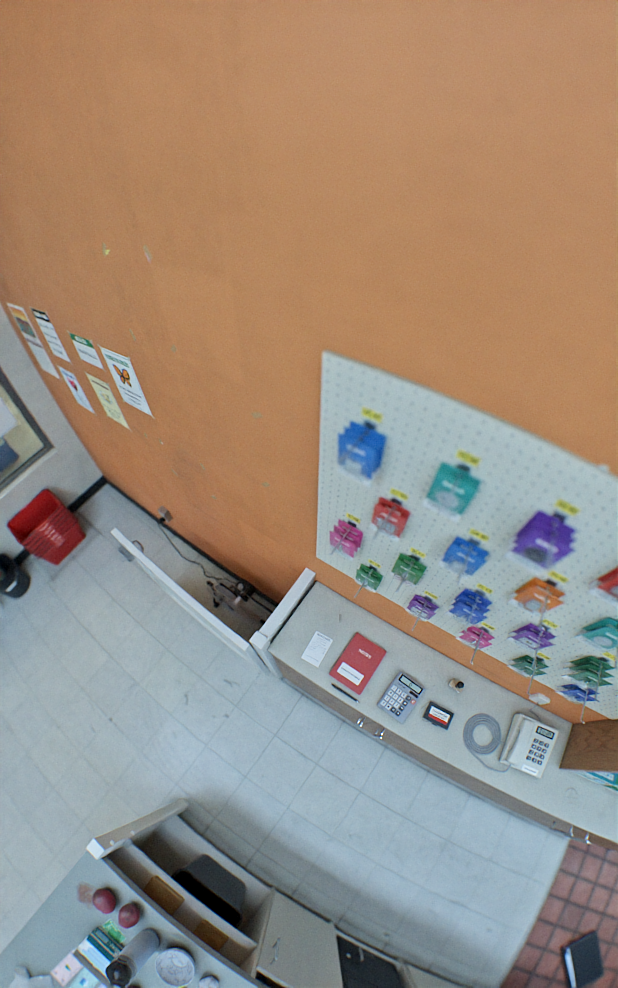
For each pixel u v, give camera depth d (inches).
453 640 47.38
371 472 28.50
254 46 11.41
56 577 96.44
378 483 32.12
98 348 47.54
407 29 8.55
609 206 10.02
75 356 55.44
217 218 21.48
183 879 50.06
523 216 12.50
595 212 10.54
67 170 24.11
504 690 48.73
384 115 12.10
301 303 23.50
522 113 9.30
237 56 12.12
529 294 14.92
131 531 107.16
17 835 53.22
